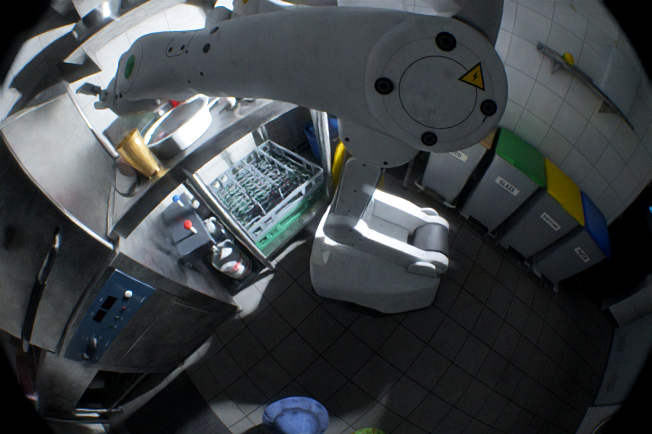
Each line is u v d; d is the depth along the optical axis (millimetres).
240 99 581
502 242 947
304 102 125
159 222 721
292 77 107
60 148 180
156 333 525
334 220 642
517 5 258
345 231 652
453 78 73
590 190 485
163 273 479
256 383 797
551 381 427
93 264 271
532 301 812
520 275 931
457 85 75
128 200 373
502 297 889
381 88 93
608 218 384
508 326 781
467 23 53
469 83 71
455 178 1044
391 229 804
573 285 738
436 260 636
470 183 1331
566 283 775
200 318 712
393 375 780
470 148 837
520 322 767
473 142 97
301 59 95
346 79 98
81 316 228
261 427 640
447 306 937
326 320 982
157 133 476
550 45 280
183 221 804
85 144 332
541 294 813
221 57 102
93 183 337
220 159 1165
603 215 424
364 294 714
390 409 673
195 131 442
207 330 800
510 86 652
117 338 364
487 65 58
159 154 421
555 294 771
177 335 634
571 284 751
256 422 657
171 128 521
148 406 584
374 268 738
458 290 974
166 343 594
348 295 746
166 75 116
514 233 894
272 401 738
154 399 635
